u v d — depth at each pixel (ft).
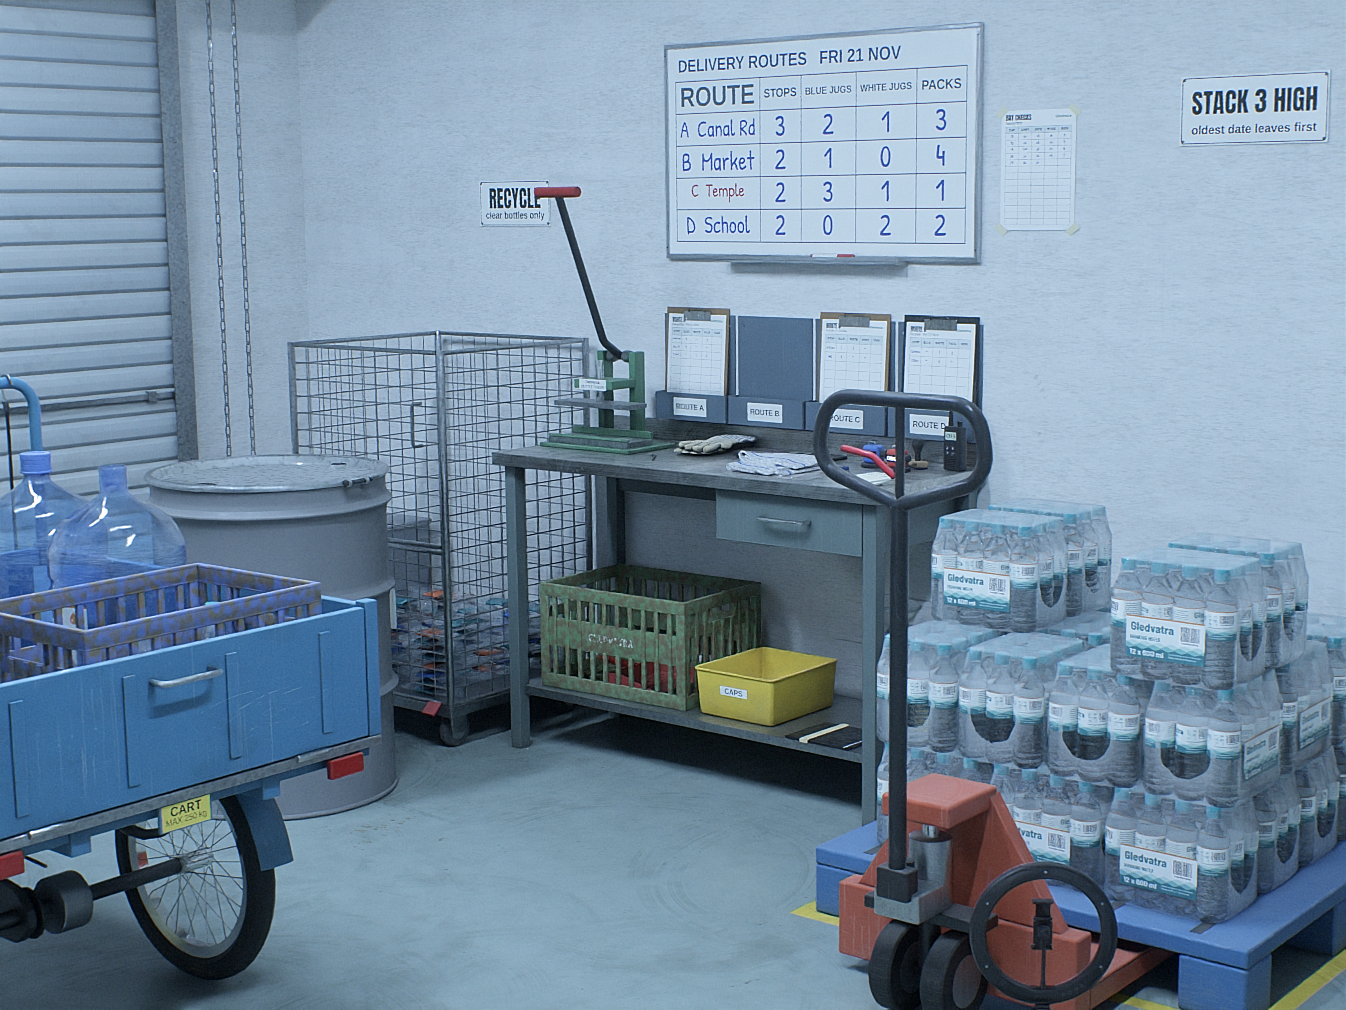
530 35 19.564
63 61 19.374
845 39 17.165
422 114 20.672
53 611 11.958
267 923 12.684
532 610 19.820
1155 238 15.619
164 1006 12.747
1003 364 16.638
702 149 18.315
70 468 19.830
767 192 17.905
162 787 11.075
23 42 18.993
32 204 19.225
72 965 13.451
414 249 21.010
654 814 16.613
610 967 13.316
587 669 19.014
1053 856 13.293
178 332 20.567
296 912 14.410
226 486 16.066
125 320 20.191
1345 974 13.064
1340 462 14.899
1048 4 15.948
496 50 19.882
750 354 18.309
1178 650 12.504
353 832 16.224
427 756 18.420
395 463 21.635
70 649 10.897
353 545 16.582
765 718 17.021
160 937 13.352
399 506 21.684
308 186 21.962
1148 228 15.645
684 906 14.448
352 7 21.140
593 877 15.086
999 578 14.094
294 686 11.748
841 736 16.615
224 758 11.394
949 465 16.654
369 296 21.556
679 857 15.523
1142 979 13.016
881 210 17.153
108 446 20.169
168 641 12.623
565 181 19.517
